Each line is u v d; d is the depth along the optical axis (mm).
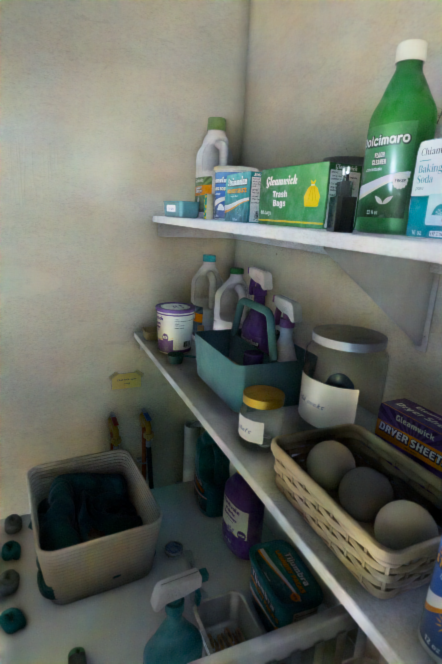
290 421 850
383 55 820
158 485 1624
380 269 691
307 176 704
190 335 1223
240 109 1360
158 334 1217
